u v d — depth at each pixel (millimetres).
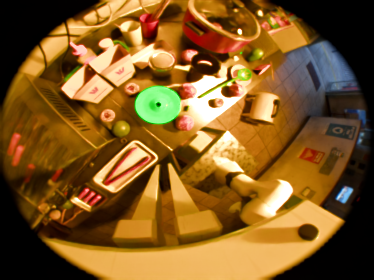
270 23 428
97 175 406
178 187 65
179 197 54
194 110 457
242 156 682
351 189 1698
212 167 647
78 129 231
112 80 292
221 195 736
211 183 679
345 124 1105
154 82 391
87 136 245
